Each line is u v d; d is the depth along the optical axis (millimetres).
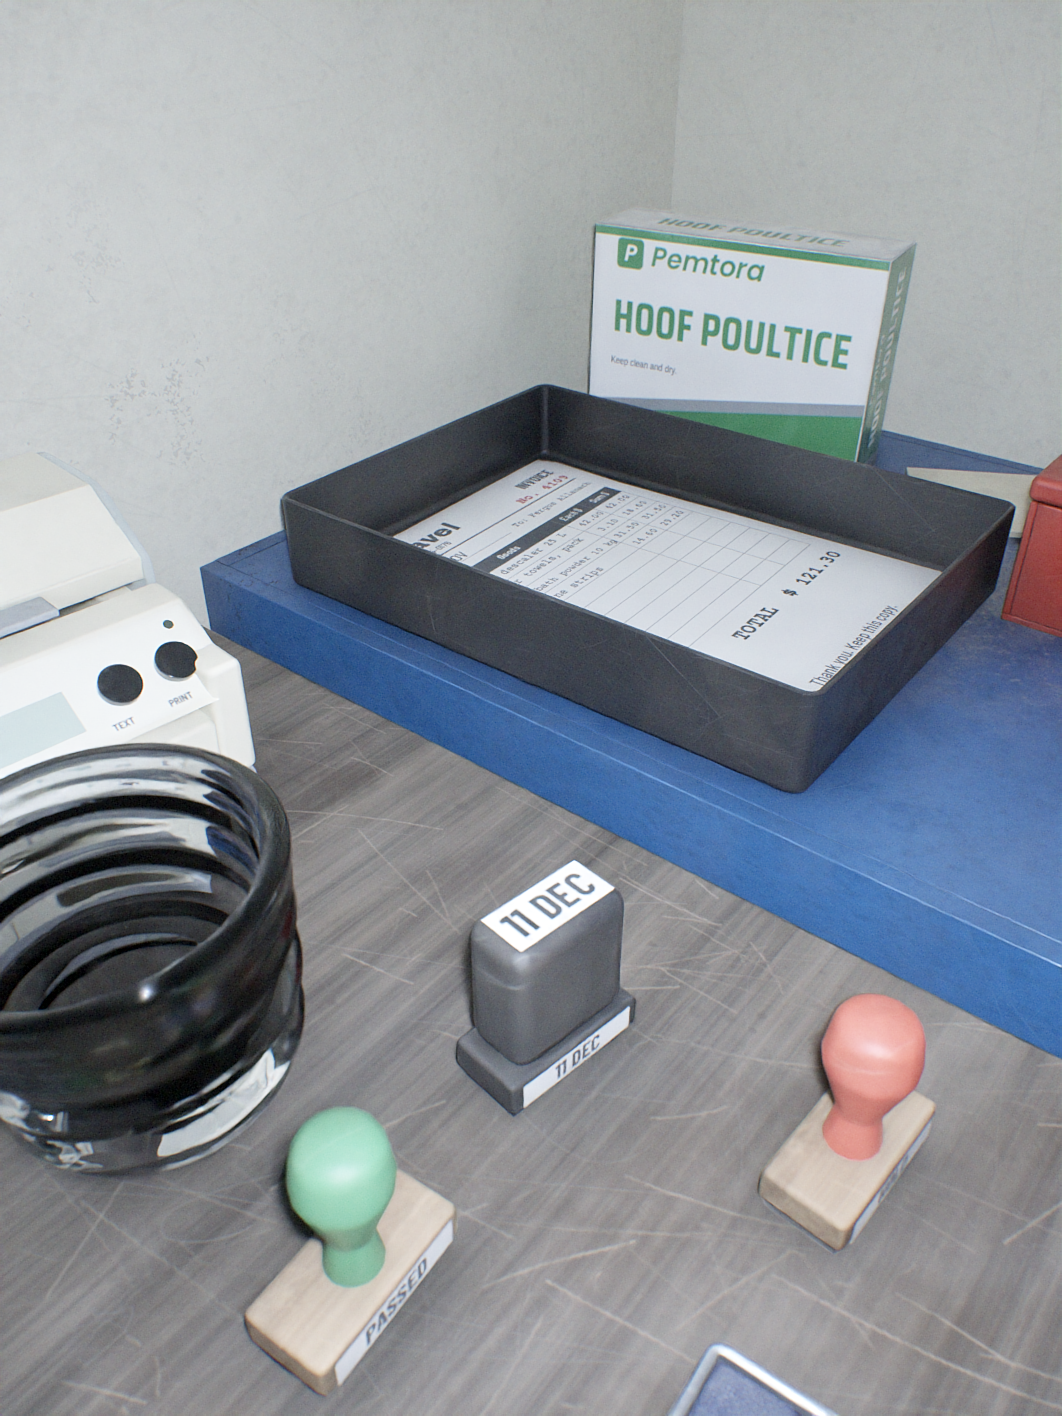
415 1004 376
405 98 695
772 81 851
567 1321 291
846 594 648
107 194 572
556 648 562
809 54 826
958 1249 306
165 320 622
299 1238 309
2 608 406
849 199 853
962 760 534
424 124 714
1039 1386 277
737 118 880
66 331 581
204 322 641
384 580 621
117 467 631
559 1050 341
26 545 422
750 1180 323
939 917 455
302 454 731
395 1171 269
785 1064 356
